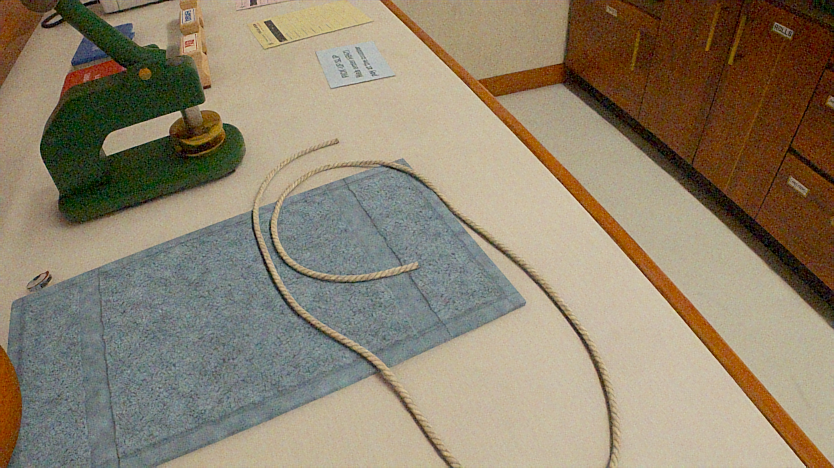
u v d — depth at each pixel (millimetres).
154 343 316
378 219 389
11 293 356
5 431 225
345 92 537
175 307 337
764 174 1430
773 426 263
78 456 261
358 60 589
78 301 343
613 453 256
